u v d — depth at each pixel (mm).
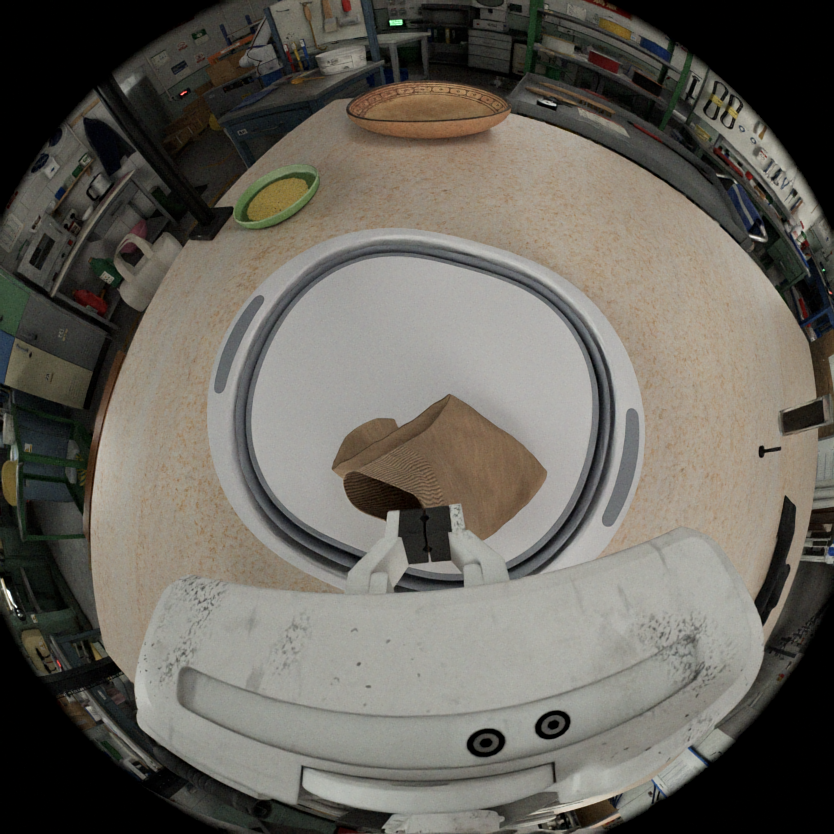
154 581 238
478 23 907
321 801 141
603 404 215
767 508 194
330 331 233
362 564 97
